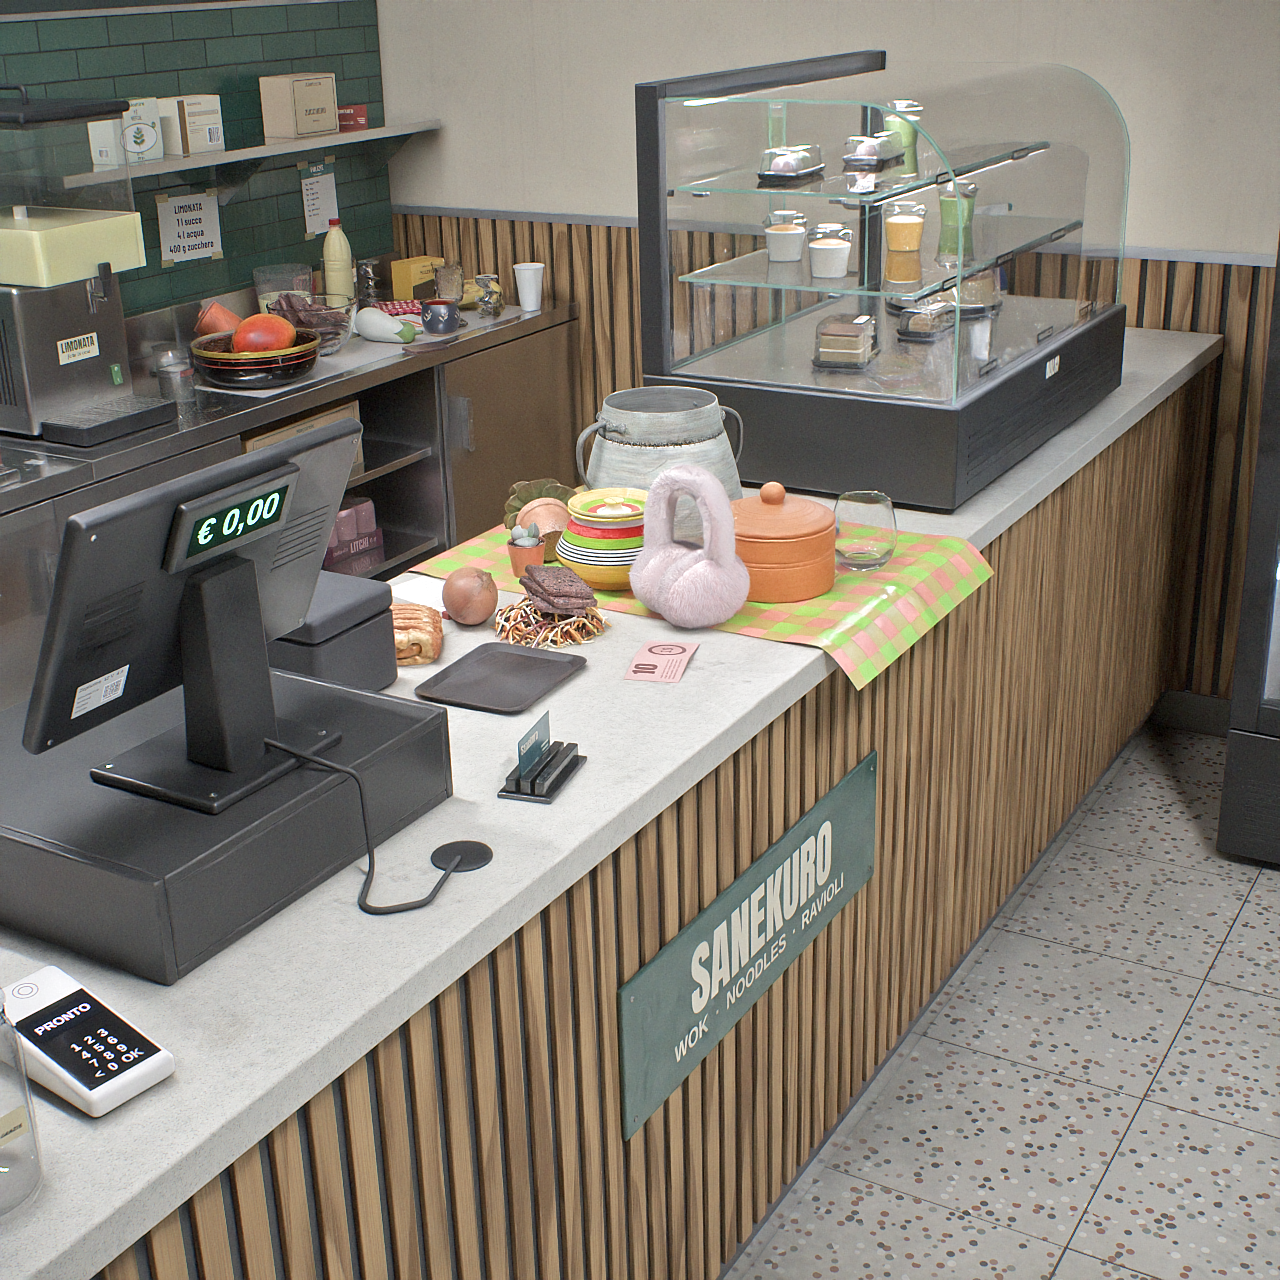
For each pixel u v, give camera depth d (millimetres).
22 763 1674
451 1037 1642
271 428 3854
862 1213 2602
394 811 1723
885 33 3976
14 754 1694
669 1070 2049
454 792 1817
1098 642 3459
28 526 3159
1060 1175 2670
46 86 3770
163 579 1527
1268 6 3551
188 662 1592
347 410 4051
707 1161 2213
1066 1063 2936
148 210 4079
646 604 2263
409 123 4519
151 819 1557
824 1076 2547
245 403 3653
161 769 1625
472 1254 1742
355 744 1695
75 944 1533
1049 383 2932
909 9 3930
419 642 2132
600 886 1846
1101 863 3568
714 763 1938
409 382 4213
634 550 2331
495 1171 1753
